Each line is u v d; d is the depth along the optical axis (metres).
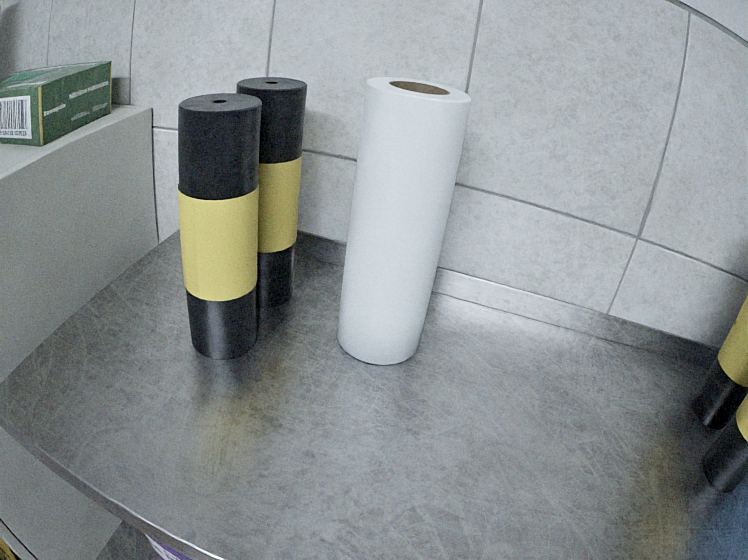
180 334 0.423
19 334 0.396
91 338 0.397
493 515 0.305
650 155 0.391
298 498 0.303
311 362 0.418
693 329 0.458
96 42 0.499
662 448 0.360
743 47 0.287
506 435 0.370
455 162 0.343
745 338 0.335
